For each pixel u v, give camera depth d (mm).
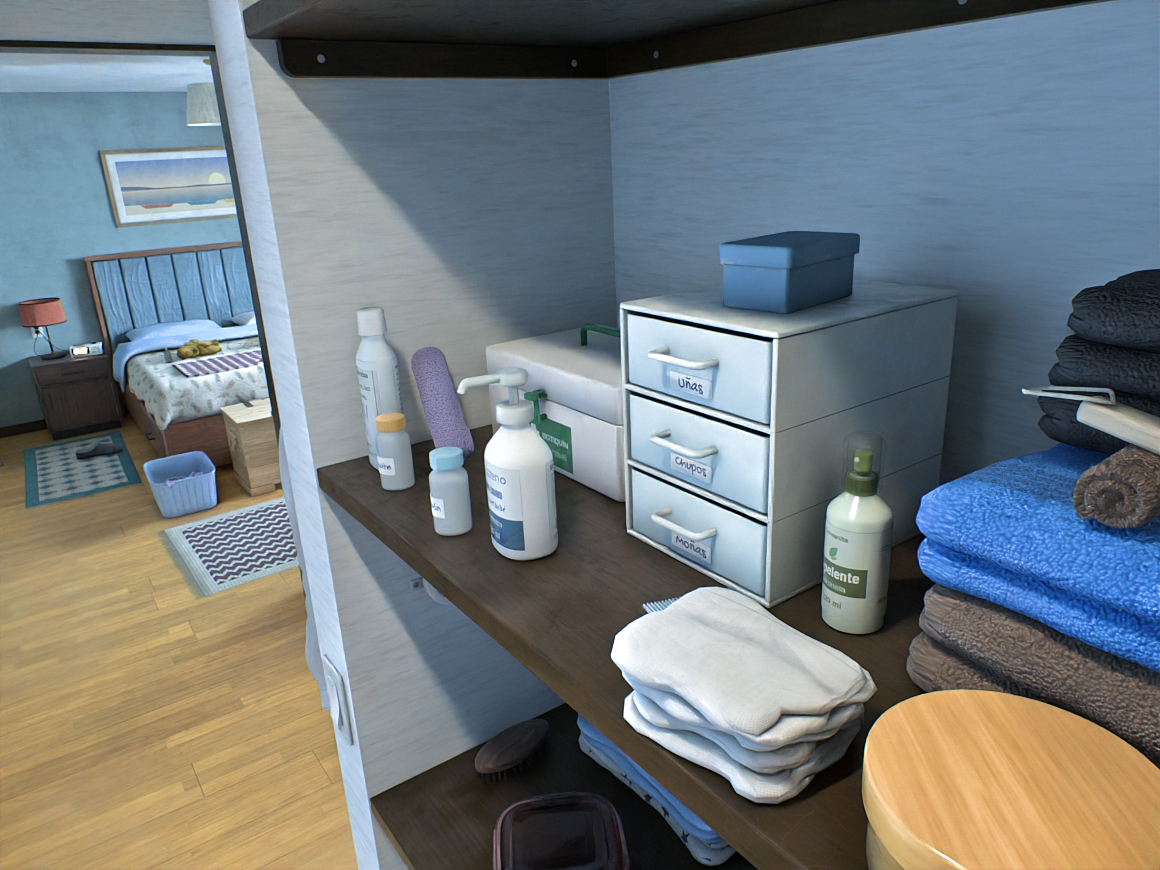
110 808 2521
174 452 4991
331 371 983
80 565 4095
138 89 5981
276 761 2684
